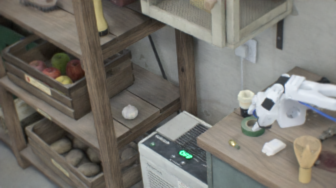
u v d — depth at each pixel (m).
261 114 1.425
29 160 2.664
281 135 1.603
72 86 2.147
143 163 2.103
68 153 2.599
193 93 2.272
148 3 1.797
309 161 1.407
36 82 2.285
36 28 2.021
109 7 2.096
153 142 2.053
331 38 1.732
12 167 2.797
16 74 2.376
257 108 1.431
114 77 2.287
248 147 1.576
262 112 1.420
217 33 1.636
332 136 1.586
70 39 1.949
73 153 2.590
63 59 2.431
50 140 2.713
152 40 2.338
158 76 2.411
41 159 2.630
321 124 1.626
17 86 2.430
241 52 1.980
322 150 1.547
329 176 1.474
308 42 1.801
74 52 1.896
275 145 1.556
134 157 2.423
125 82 2.344
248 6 1.797
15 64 2.338
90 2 1.748
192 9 1.808
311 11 1.737
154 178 2.088
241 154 1.558
